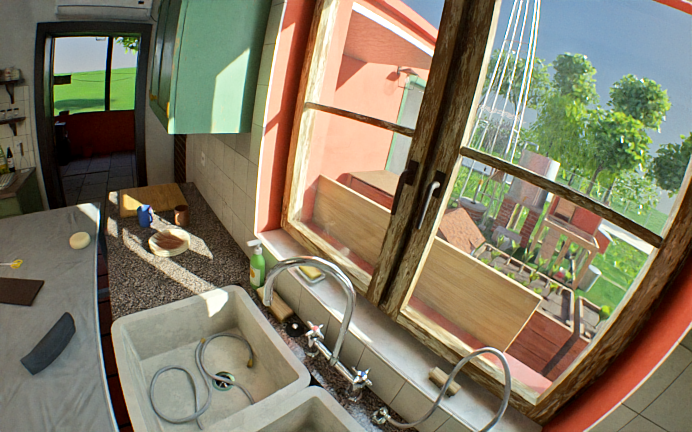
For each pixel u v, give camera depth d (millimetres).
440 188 571
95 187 2967
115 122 4235
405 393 600
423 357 663
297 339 824
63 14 987
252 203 1039
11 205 978
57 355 434
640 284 289
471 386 581
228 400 724
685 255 237
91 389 422
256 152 954
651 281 273
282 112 921
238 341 965
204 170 1508
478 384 588
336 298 829
